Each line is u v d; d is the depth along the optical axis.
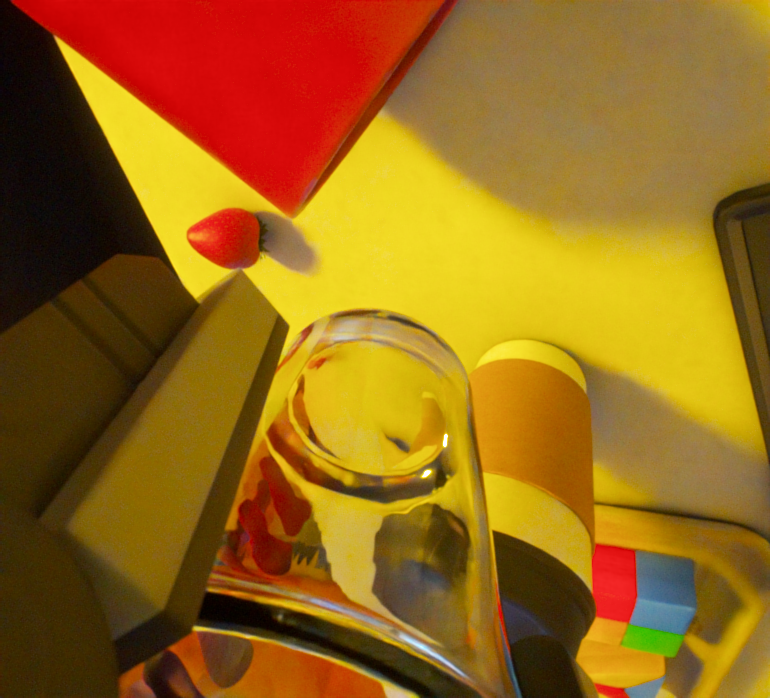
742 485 0.254
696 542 0.275
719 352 0.215
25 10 0.132
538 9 0.163
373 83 0.111
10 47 0.481
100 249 0.638
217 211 0.233
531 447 0.190
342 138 0.117
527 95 0.179
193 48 0.114
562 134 0.183
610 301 0.216
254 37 0.110
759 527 0.267
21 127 0.508
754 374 0.208
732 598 0.288
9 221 0.518
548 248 0.210
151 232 0.636
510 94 0.180
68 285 0.596
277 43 0.110
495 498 0.176
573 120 0.179
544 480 0.182
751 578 0.270
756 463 0.243
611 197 0.191
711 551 0.276
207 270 0.276
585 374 0.242
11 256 0.529
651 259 0.200
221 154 0.136
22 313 0.556
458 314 0.244
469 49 0.176
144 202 0.261
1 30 0.468
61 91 0.554
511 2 0.164
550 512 0.176
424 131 0.197
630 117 0.173
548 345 0.234
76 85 0.544
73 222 0.592
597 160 0.185
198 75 0.118
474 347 0.253
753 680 0.354
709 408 0.233
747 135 0.166
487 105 0.185
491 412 0.204
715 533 0.268
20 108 0.504
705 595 0.299
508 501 0.175
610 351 0.231
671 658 0.350
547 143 0.186
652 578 0.278
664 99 0.167
